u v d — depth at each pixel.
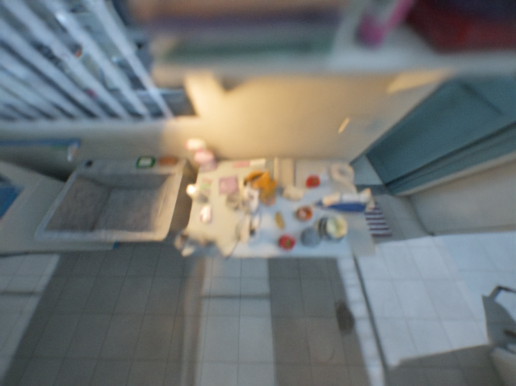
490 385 1.022
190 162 1.027
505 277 1.295
